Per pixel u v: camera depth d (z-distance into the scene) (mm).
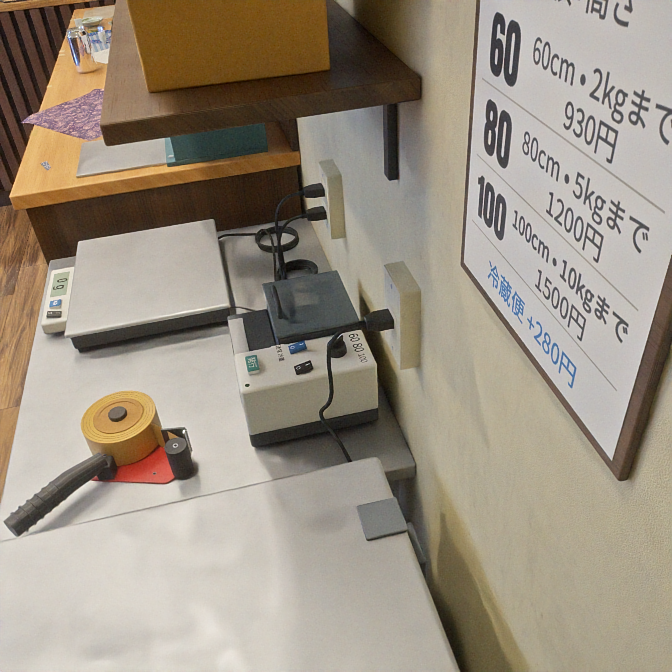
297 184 1574
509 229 485
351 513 787
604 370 394
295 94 612
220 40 624
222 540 770
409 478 1039
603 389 400
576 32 356
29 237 3076
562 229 411
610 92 337
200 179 1502
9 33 2895
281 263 1218
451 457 783
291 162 1527
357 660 651
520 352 530
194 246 1400
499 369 581
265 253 1461
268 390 938
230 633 681
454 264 642
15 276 2812
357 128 926
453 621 935
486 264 541
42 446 1047
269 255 1454
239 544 764
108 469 964
